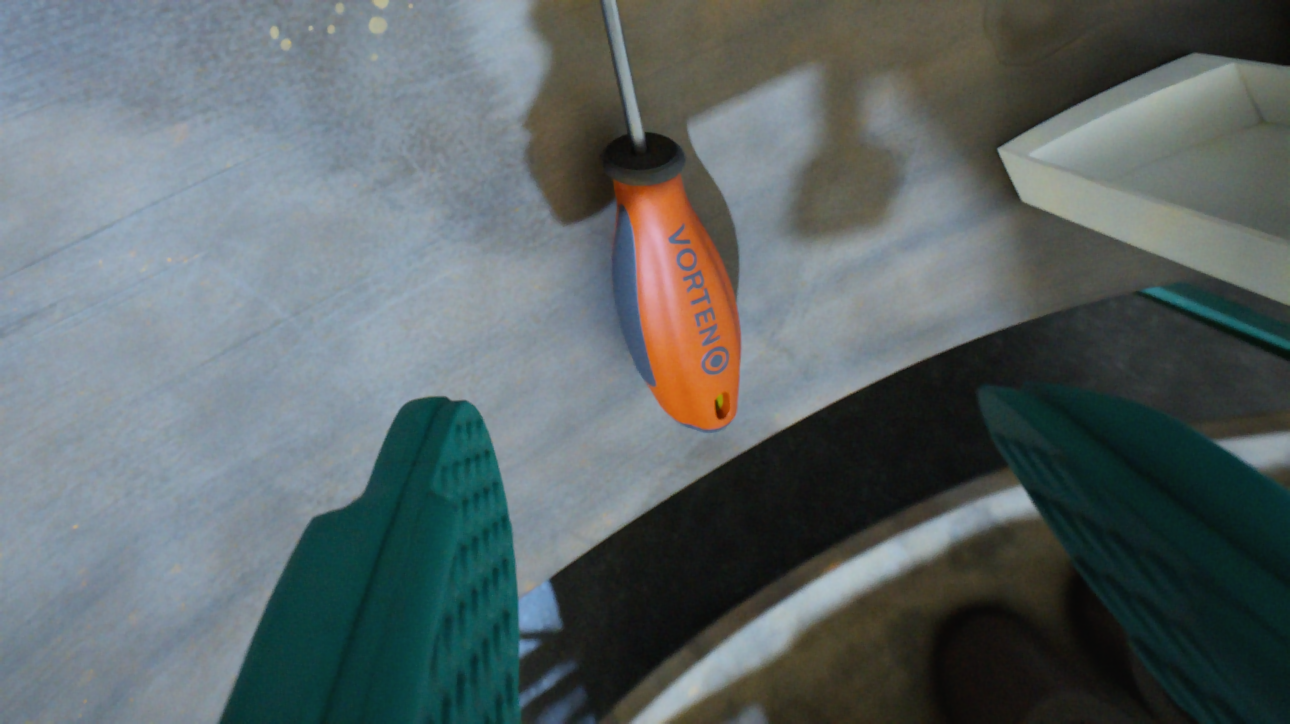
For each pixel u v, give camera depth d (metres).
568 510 0.193
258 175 0.145
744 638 1.134
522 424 0.182
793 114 0.185
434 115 0.154
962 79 0.199
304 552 0.077
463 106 0.156
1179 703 0.083
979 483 1.230
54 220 0.134
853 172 0.197
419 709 0.064
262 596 0.168
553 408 0.184
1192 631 0.064
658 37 0.167
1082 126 0.206
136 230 0.140
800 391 0.210
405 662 0.065
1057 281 0.225
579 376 0.184
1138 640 0.084
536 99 0.161
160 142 0.137
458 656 0.077
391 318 0.163
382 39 0.146
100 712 0.161
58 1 0.125
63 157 0.132
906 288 0.212
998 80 0.203
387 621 0.067
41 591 0.151
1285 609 0.064
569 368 0.183
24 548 0.148
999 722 1.180
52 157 0.131
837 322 0.208
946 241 0.212
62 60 0.128
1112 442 0.073
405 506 0.080
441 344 0.169
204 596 0.164
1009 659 1.193
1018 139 0.208
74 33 0.127
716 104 0.177
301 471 0.165
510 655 0.092
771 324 0.201
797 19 0.178
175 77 0.135
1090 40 0.206
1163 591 0.071
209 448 0.156
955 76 0.198
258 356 0.154
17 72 0.126
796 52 0.181
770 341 0.202
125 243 0.139
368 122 0.149
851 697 1.202
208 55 0.136
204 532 0.160
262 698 0.065
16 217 0.132
